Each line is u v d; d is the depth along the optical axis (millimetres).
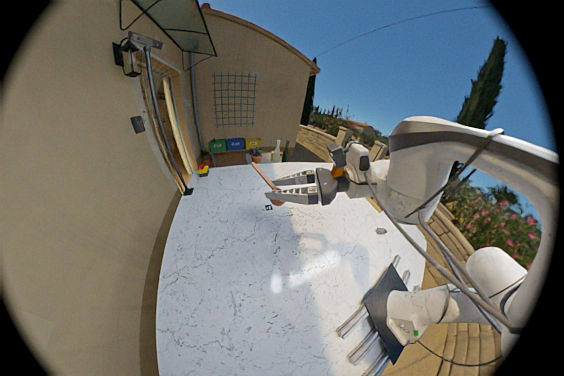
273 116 2213
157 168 754
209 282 224
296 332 135
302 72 1513
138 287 241
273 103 1978
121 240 264
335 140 2961
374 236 388
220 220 413
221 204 481
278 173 755
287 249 352
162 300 128
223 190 558
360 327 106
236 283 241
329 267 295
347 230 425
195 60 847
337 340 95
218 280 236
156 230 642
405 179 74
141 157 520
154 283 388
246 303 197
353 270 273
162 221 760
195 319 126
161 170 823
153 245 550
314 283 253
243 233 385
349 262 301
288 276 275
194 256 275
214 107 1671
